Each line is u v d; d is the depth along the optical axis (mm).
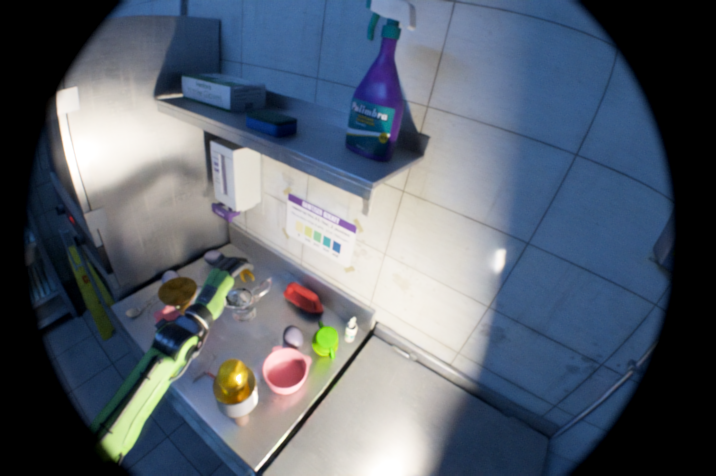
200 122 644
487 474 619
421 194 673
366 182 459
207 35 780
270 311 967
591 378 602
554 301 593
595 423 631
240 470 1050
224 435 631
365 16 572
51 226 1644
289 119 579
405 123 625
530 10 416
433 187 649
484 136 547
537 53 440
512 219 580
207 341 832
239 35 776
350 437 664
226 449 879
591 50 390
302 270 1018
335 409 718
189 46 753
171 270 1043
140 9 996
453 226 660
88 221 716
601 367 579
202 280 1028
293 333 843
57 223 1678
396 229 751
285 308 988
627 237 466
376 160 539
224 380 510
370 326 938
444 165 615
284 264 1065
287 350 801
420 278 772
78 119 595
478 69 504
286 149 527
